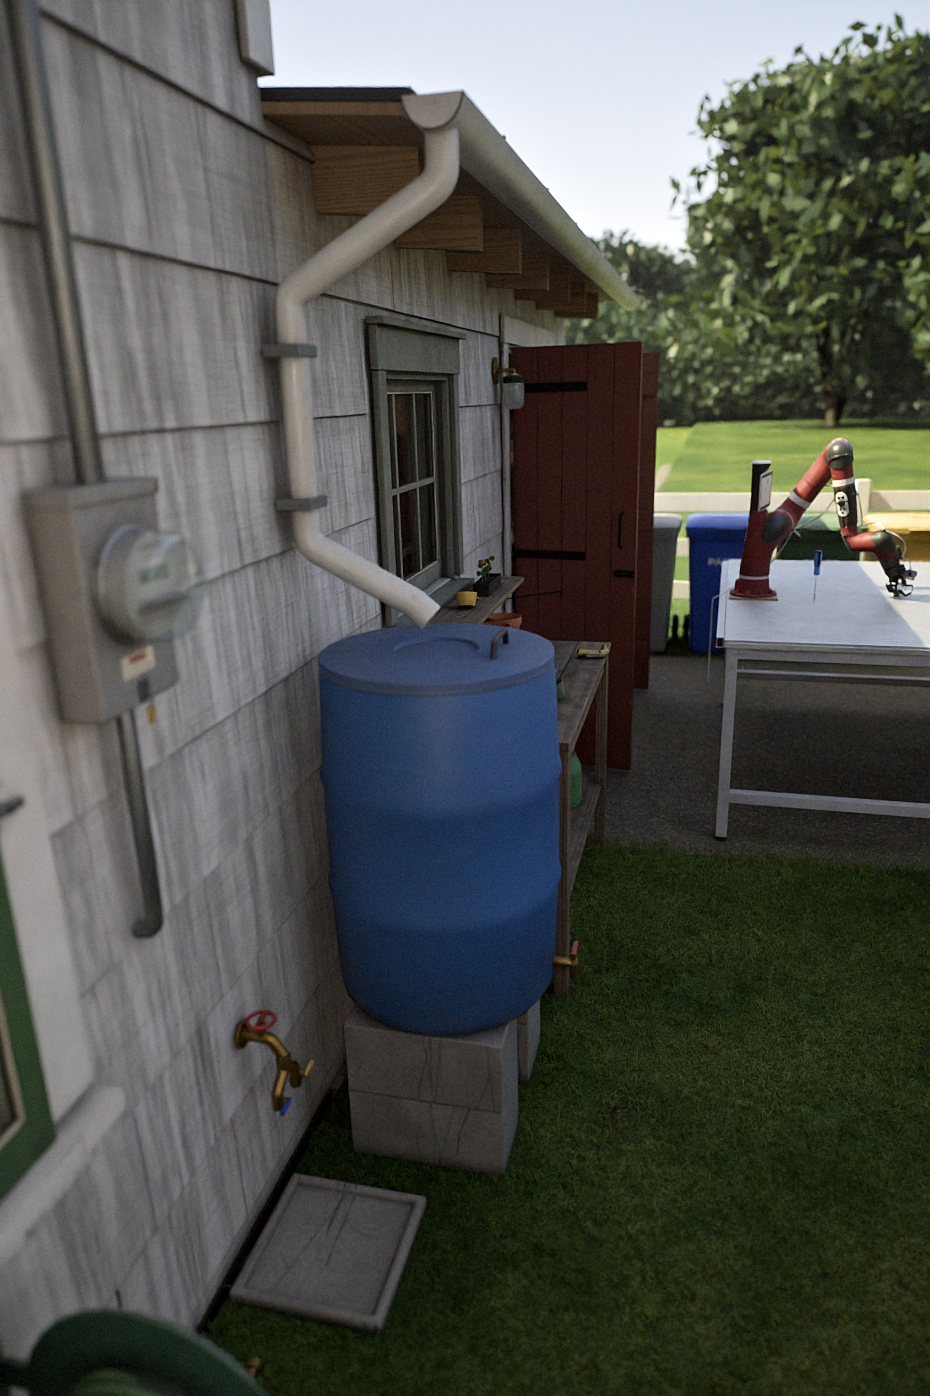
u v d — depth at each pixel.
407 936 2.144
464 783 2.025
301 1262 2.092
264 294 2.035
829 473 4.354
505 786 2.063
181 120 1.692
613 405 4.233
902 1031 2.773
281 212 2.086
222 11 1.806
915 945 3.213
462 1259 2.079
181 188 1.695
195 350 1.768
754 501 4.341
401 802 2.042
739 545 6.433
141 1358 1.245
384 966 2.202
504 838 2.097
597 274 4.212
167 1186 1.811
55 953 1.419
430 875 2.084
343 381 2.476
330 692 2.096
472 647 2.239
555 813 2.247
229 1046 2.040
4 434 1.295
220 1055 2.002
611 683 4.622
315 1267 2.079
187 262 1.720
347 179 2.231
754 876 3.690
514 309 4.519
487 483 4.164
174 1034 1.808
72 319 1.338
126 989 1.656
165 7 1.620
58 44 1.374
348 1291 2.021
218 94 1.796
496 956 2.180
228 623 1.946
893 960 3.130
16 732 1.314
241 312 1.938
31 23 1.229
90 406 1.381
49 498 1.320
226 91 1.825
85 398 1.372
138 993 1.691
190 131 1.721
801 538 6.292
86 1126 1.463
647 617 5.853
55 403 1.395
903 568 4.333
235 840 2.010
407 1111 2.324
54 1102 1.433
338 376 2.443
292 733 2.277
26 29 1.228
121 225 1.526
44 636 1.394
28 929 1.358
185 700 1.791
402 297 2.901
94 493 1.361
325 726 2.156
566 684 3.264
